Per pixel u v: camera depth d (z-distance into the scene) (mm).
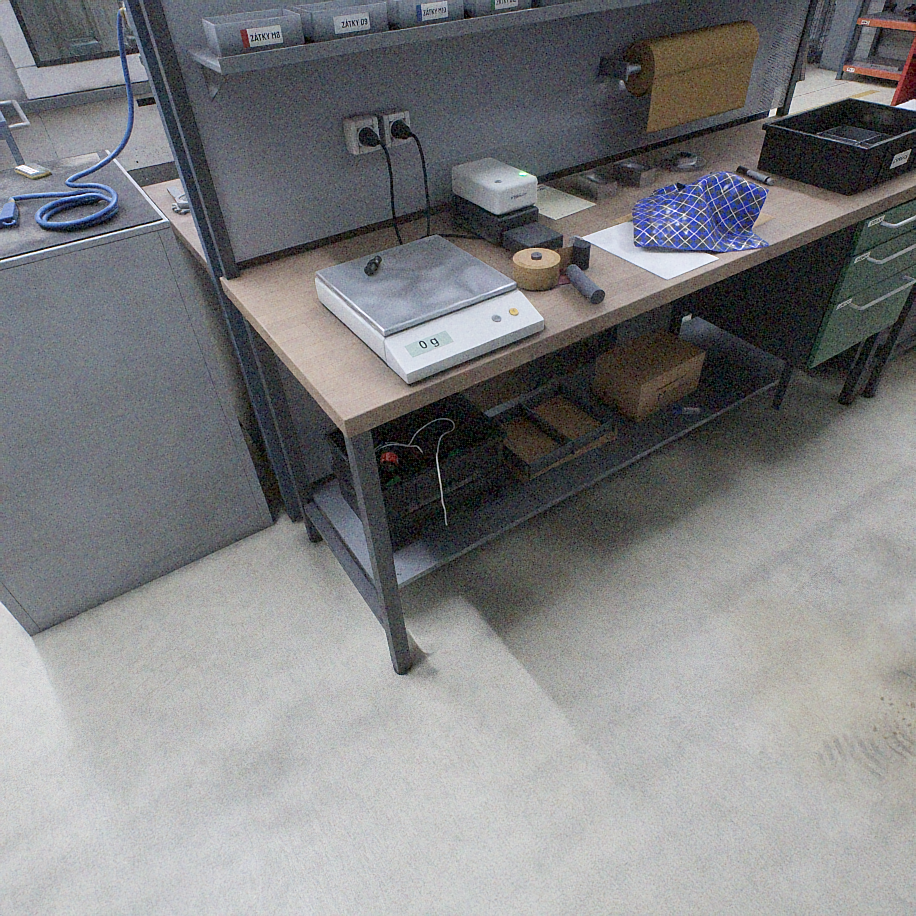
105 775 1523
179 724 1609
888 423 2350
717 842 1367
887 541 1947
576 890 1313
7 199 1571
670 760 1496
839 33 6093
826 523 2009
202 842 1407
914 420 2357
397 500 1633
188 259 1878
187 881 1353
